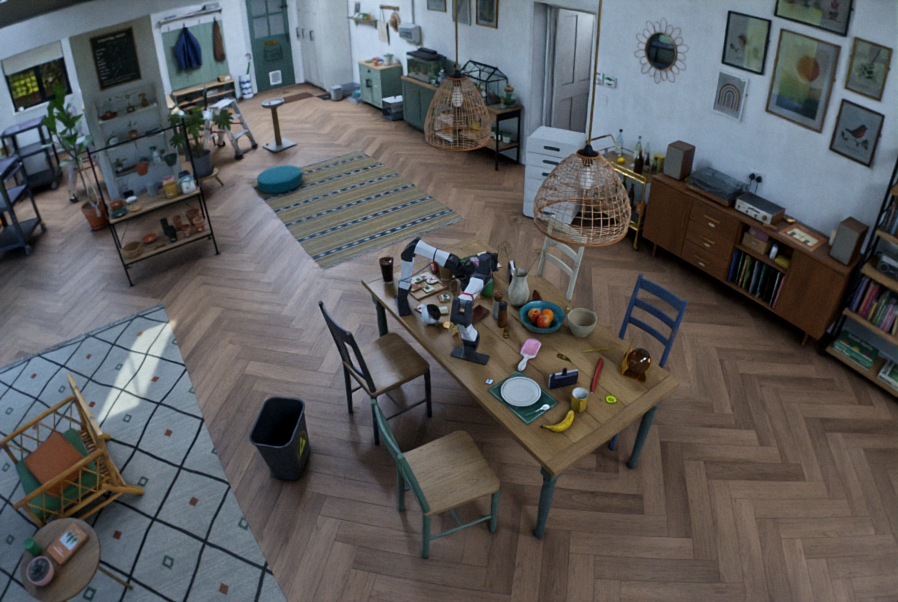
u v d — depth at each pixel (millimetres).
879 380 3422
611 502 2917
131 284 4721
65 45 7521
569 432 2429
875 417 3243
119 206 4537
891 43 2839
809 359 3794
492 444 3299
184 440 3262
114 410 3438
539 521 2647
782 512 2738
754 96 3961
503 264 3573
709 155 4556
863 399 3398
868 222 3472
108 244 5406
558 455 2324
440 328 3052
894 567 2293
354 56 9743
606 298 4505
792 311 3846
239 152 7199
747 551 2564
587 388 2654
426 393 3350
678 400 3540
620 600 2420
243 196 6233
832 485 2838
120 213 4466
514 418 2508
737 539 2635
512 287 3147
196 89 9107
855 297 3479
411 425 3431
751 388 3588
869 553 2406
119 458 3095
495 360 2835
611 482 3031
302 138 7803
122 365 3826
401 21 7986
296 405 3123
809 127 3629
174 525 2735
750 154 4196
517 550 2696
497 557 2665
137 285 4739
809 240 3725
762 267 4169
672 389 2640
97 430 2550
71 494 2542
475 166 6768
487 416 3488
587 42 6322
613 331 4156
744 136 4183
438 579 2563
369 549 2704
